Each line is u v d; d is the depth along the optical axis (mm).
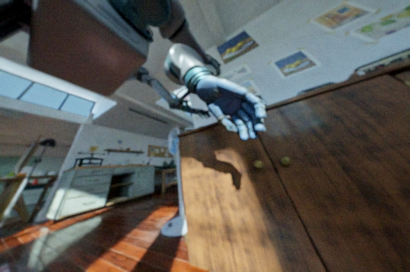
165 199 1840
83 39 225
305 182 277
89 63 271
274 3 1170
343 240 220
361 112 273
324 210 246
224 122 226
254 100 170
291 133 329
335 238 225
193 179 434
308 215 254
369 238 207
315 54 791
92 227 1049
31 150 2051
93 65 277
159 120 3274
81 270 536
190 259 339
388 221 204
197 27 1286
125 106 2509
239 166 368
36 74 2213
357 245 211
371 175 232
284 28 1013
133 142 3111
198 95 214
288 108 359
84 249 708
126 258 578
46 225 1282
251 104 190
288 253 248
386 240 198
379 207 214
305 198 267
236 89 179
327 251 224
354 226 220
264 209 296
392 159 226
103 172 1826
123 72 305
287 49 918
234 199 340
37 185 2650
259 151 354
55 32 210
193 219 378
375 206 216
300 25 941
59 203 1419
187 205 407
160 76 1861
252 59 1066
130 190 2143
